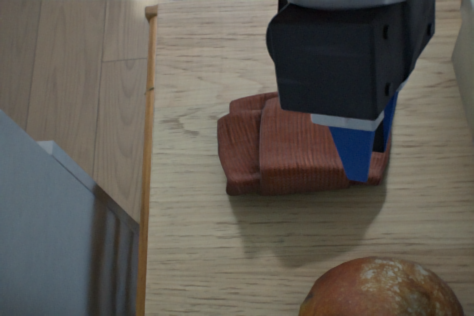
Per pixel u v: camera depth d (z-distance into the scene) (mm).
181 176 489
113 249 893
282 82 275
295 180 441
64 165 747
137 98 1566
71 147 1544
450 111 475
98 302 823
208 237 468
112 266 885
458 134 467
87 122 1563
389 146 469
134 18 1654
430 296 380
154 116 512
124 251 941
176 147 499
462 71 463
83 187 797
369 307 374
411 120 477
